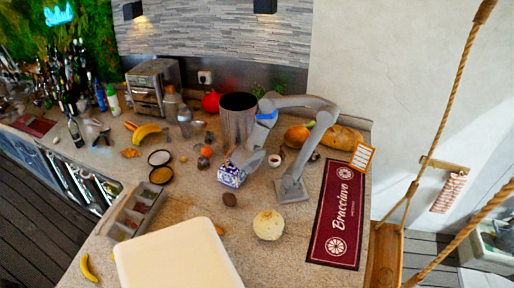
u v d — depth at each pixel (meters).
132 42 1.712
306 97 0.871
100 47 1.823
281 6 1.256
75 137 1.409
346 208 1.118
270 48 1.446
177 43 1.615
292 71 1.512
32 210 2.079
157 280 0.491
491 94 1.061
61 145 1.498
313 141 0.950
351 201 1.146
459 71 0.688
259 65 1.557
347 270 0.892
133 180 1.263
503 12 0.829
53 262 1.666
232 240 1.016
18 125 1.769
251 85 1.667
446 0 0.892
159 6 1.456
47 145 1.513
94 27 1.695
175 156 1.402
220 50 1.555
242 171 1.211
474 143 1.290
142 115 1.731
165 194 1.162
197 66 1.703
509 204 1.432
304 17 1.258
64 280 0.781
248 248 0.988
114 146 1.476
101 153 1.427
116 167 1.335
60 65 1.824
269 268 0.920
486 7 0.530
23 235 1.830
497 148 1.227
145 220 1.014
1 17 1.970
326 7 1.203
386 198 1.883
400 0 1.006
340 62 1.380
